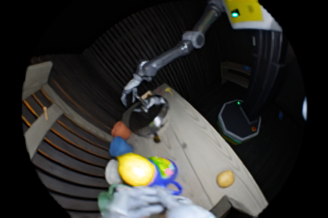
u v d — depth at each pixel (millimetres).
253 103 370
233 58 819
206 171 148
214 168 142
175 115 353
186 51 307
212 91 1313
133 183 75
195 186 130
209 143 199
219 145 177
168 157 236
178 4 370
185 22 579
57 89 151
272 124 330
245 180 65
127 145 306
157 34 642
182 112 343
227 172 99
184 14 491
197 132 247
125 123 548
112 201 75
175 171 177
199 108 1241
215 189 97
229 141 633
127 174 80
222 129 666
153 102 310
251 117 422
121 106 834
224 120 662
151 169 100
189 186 138
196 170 164
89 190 98
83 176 124
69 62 245
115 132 397
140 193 55
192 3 353
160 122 247
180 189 116
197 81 1249
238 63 787
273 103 392
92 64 564
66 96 215
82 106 326
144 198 57
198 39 255
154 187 72
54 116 101
